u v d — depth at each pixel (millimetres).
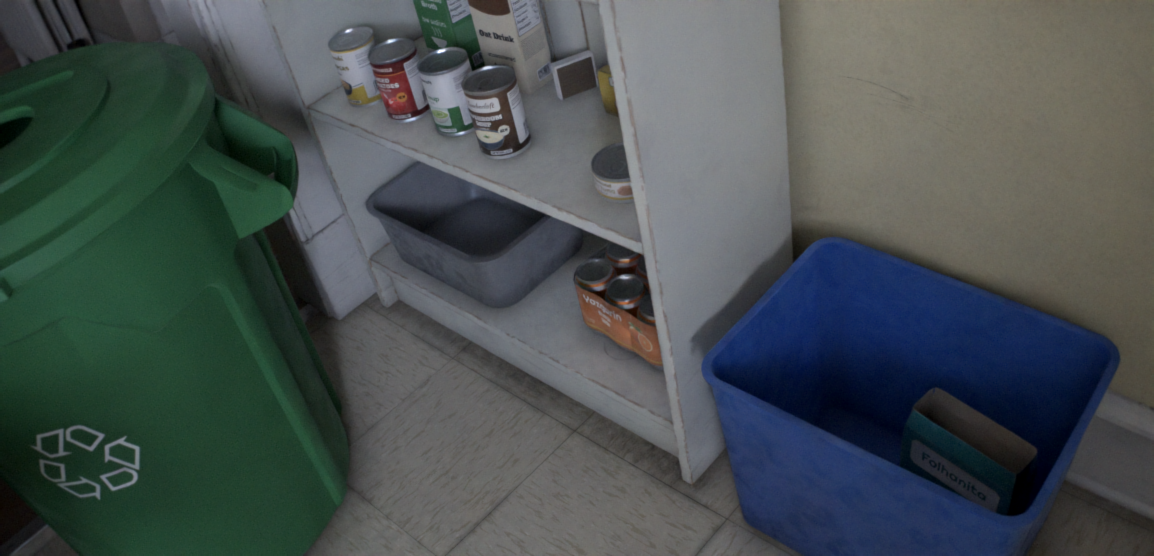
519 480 1472
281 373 1277
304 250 1729
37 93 1133
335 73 1565
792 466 1131
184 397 1136
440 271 1634
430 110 1453
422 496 1479
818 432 1035
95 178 957
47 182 950
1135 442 1155
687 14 993
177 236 1052
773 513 1252
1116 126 940
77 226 920
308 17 1485
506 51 1405
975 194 1133
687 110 1055
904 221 1243
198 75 1144
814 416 1437
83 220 924
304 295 1887
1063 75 951
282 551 1368
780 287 1223
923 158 1157
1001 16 963
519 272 1555
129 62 1163
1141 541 1178
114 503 1160
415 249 1643
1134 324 1069
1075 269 1088
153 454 1139
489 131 1283
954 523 970
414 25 1653
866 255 1248
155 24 2687
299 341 1408
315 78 1538
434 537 1414
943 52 1044
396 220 1614
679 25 990
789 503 1201
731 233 1226
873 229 1292
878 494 1038
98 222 938
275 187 1140
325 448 1400
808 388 1387
